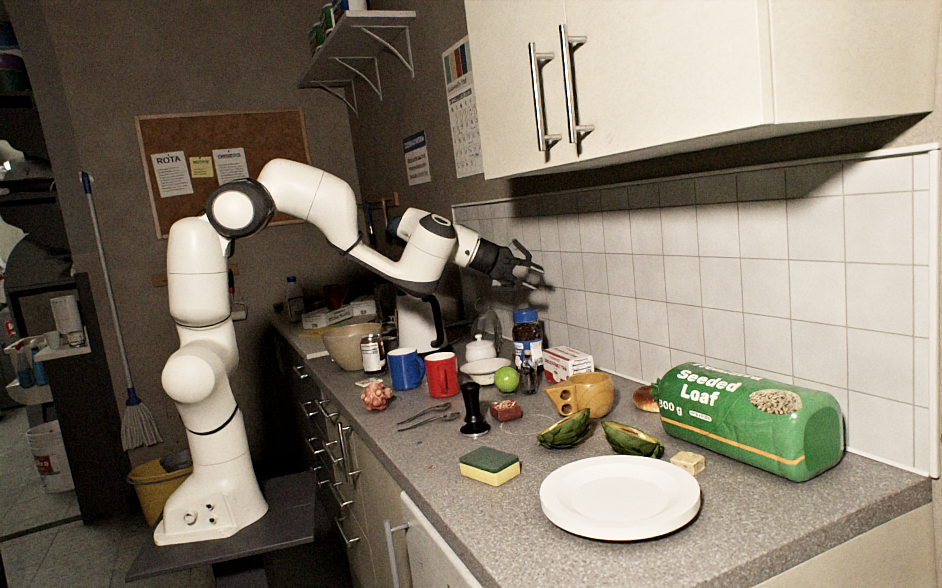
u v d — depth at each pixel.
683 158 1.210
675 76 0.783
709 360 1.231
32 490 3.680
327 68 2.911
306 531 1.232
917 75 0.775
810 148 0.962
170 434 3.230
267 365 3.391
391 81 2.678
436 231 1.314
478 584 0.850
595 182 1.479
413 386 1.611
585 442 1.139
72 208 2.950
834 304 0.963
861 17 0.724
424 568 1.081
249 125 3.217
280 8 3.232
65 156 2.917
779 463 0.907
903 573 0.873
